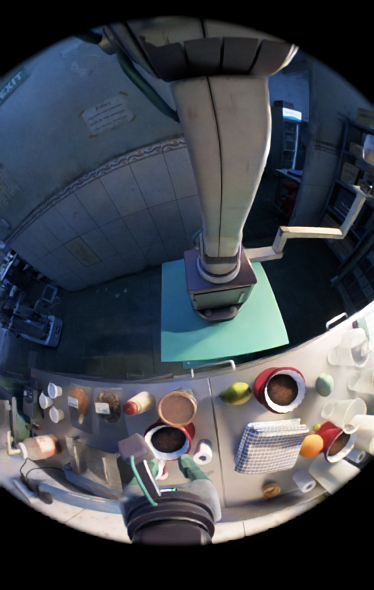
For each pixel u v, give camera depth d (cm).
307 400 21.6
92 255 144.2
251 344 44.8
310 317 99.0
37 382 42.9
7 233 89.2
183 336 53.1
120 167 78.6
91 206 99.0
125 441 7.1
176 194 102.8
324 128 34.1
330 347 26.7
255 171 6.1
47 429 28.3
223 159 5.7
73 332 156.9
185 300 61.3
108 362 126.5
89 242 129.2
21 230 93.9
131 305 158.0
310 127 42.5
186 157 78.3
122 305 161.0
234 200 9.3
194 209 116.0
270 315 48.1
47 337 139.6
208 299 42.9
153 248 149.6
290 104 91.0
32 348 158.3
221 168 6.4
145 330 137.7
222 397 28.7
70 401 33.9
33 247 115.5
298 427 15.7
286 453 12.0
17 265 261.8
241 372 33.5
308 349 29.8
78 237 121.2
